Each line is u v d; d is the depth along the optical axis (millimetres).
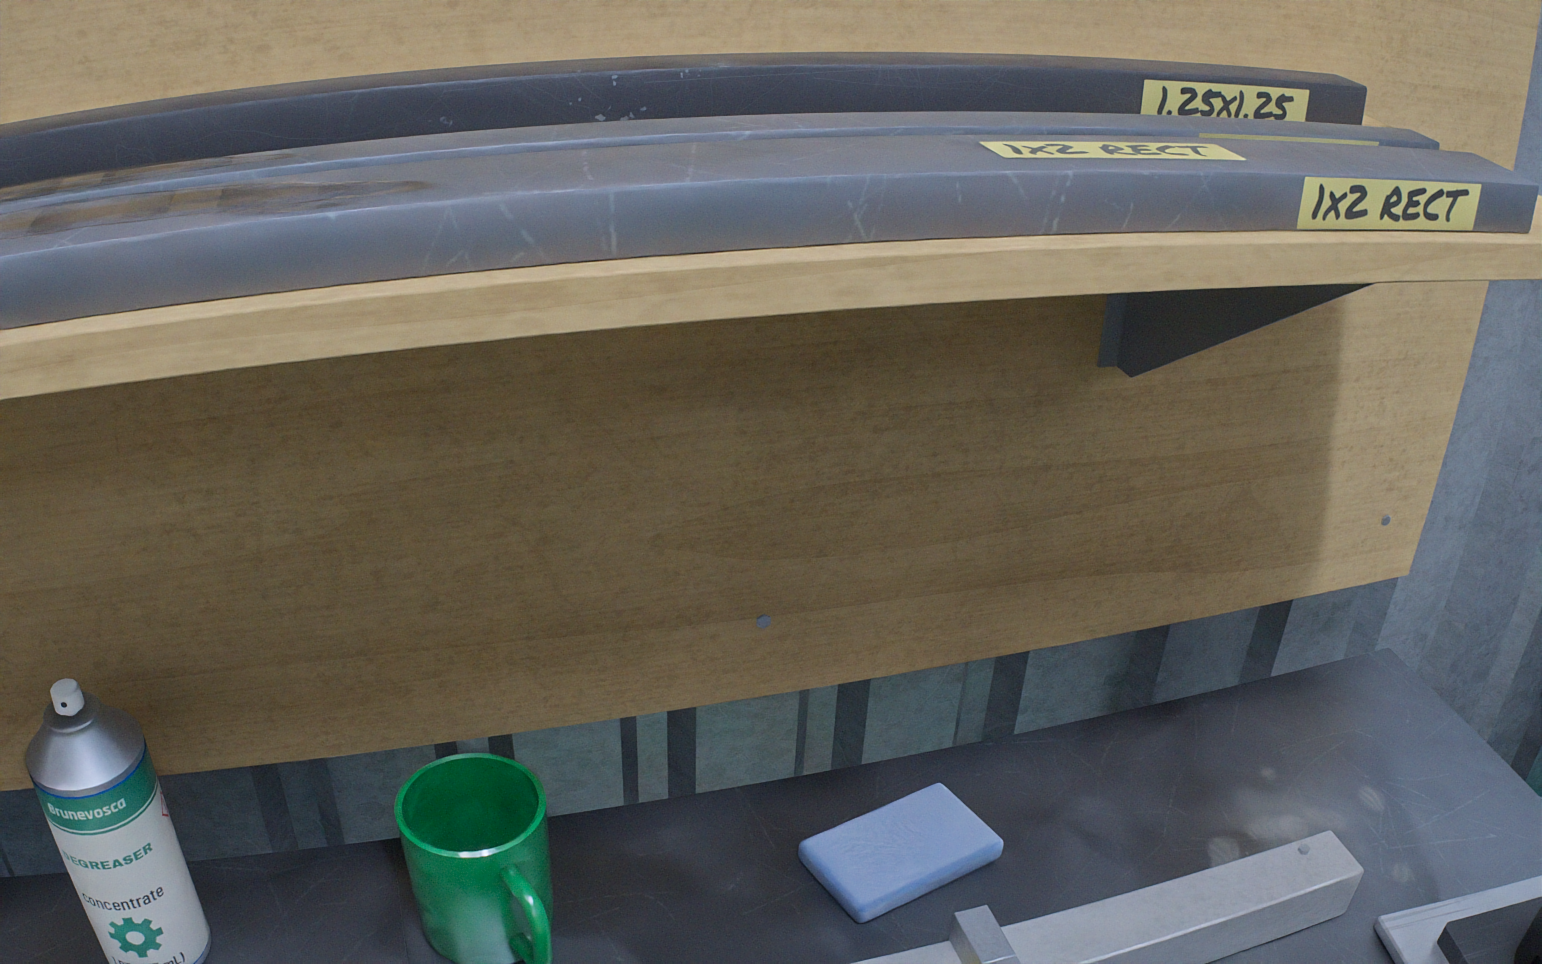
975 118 504
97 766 571
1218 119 544
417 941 694
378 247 386
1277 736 877
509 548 720
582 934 709
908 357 735
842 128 478
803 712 956
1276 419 844
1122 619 891
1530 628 1210
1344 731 881
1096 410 793
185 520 651
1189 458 837
